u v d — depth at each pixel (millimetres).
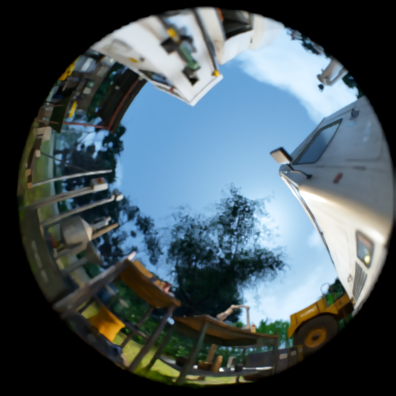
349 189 273
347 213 266
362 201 166
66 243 365
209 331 686
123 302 416
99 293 342
